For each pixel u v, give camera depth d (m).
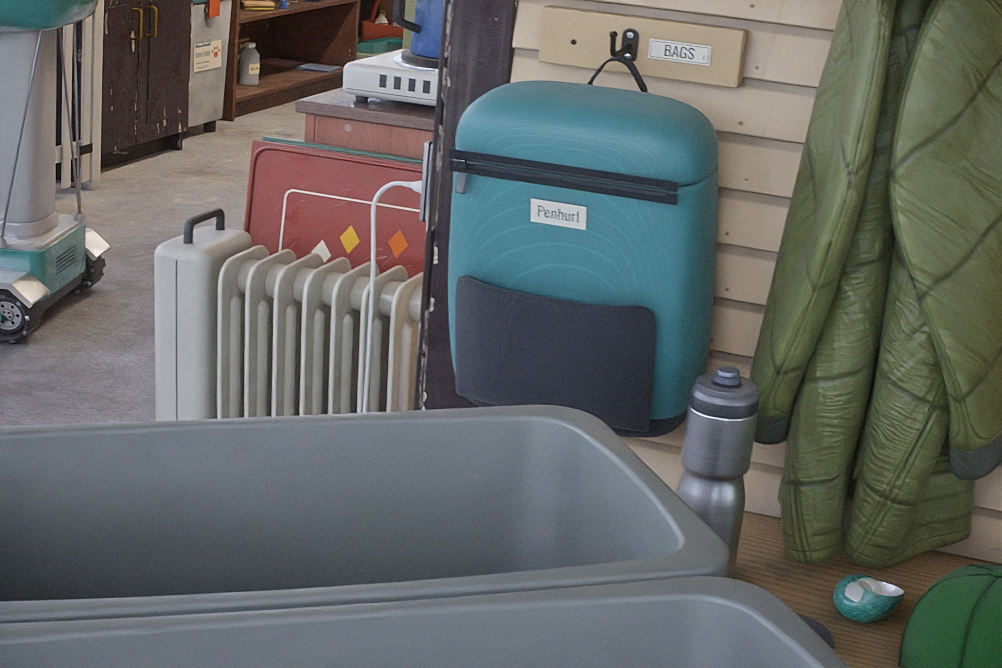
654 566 0.984
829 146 1.753
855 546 1.851
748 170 1.926
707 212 1.814
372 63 2.658
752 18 1.869
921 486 1.806
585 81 1.972
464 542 1.230
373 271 2.287
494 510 1.226
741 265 1.966
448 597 0.944
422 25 2.636
